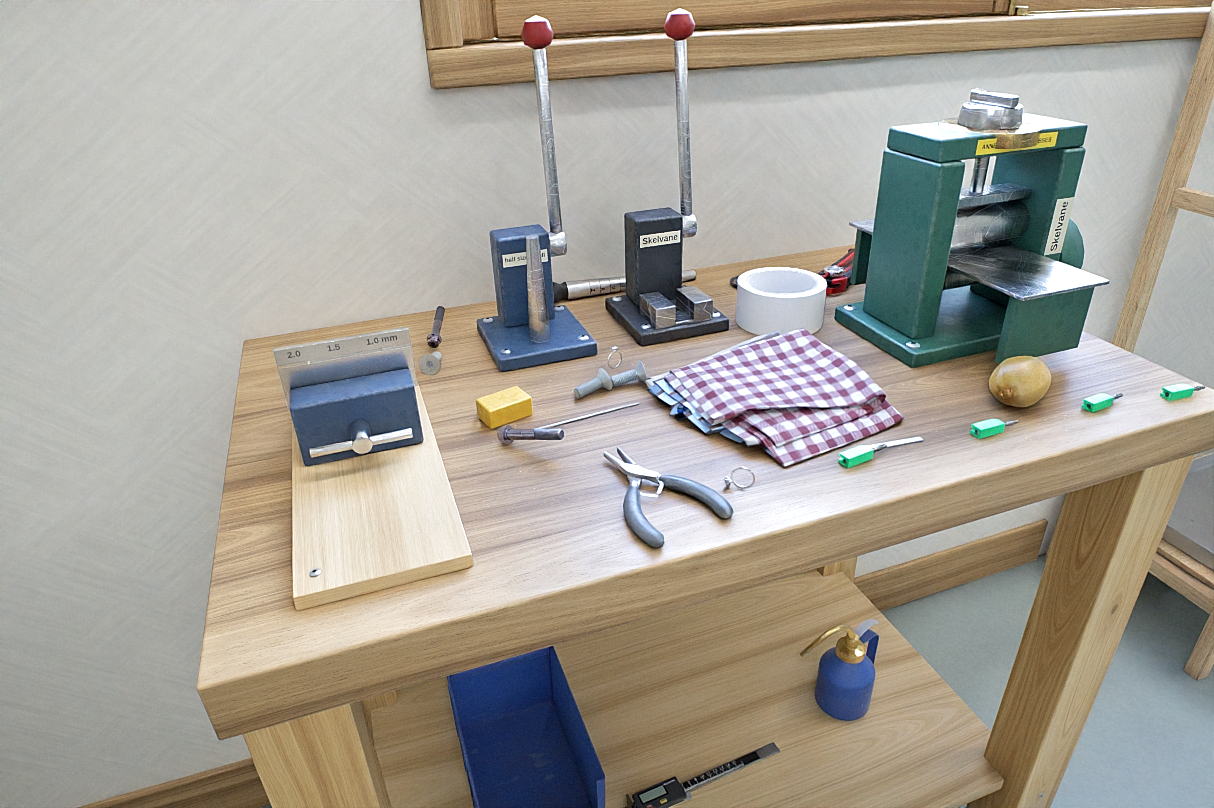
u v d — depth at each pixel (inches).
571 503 23.89
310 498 23.73
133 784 45.06
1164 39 45.74
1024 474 25.26
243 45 30.68
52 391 33.97
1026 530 64.08
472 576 21.11
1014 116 29.18
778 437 25.79
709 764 41.04
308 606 20.16
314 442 24.93
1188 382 29.37
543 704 44.59
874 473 24.77
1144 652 57.35
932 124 30.76
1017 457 25.29
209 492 38.62
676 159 39.23
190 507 38.63
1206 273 58.00
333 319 36.89
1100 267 53.59
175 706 43.63
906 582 61.47
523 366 32.09
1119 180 50.50
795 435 26.01
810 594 52.00
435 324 34.77
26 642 38.80
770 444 25.65
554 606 20.68
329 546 21.67
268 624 19.72
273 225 34.10
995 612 61.55
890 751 41.32
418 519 22.64
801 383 28.23
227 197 32.96
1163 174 50.43
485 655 20.62
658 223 34.54
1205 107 47.67
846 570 54.02
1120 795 47.48
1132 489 29.54
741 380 28.47
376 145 34.08
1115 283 54.89
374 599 20.42
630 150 38.19
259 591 20.81
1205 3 50.31
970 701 54.17
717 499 23.12
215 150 32.00
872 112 41.87
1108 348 32.16
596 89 36.28
